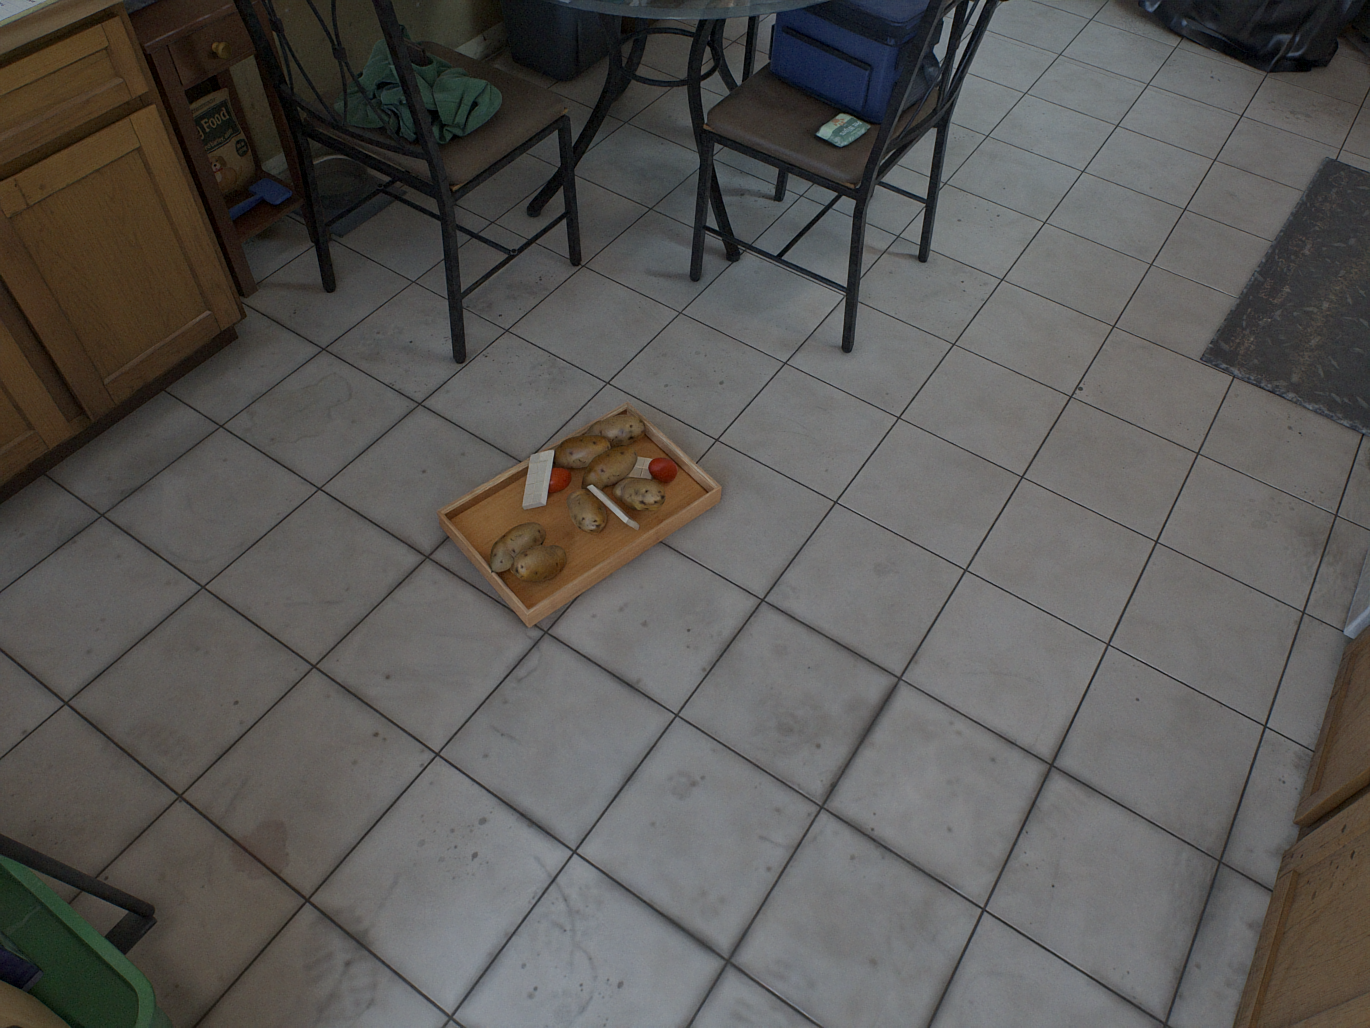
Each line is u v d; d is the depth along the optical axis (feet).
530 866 5.556
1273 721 6.287
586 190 9.381
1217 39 11.466
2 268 5.854
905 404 7.846
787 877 5.576
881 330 8.359
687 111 10.273
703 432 7.589
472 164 6.960
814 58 7.363
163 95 6.917
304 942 5.269
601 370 7.941
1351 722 5.463
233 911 5.349
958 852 5.700
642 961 5.279
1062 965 5.350
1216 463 7.599
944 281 8.782
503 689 6.209
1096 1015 5.207
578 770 5.908
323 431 7.436
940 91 6.899
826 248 8.997
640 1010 5.135
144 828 5.601
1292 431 7.836
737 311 8.432
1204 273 8.995
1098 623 6.679
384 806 5.730
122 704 6.047
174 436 7.348
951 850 5.705
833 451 7.517
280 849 5.558
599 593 6.666
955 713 6.233
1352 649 5.978
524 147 7.331
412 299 8.361
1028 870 5.653
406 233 8.887
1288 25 10.949
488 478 7.227
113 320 6.651
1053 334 8.416
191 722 5.994
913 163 9.866
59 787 5.721
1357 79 11.218
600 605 6.609
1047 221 9.374
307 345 7.979
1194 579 6.931
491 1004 5.124
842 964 5.310
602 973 5.235
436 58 7.281
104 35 5.729
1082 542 7.088
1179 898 5.592
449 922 5.359
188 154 7.257
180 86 6.940
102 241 6.326
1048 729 6.191
